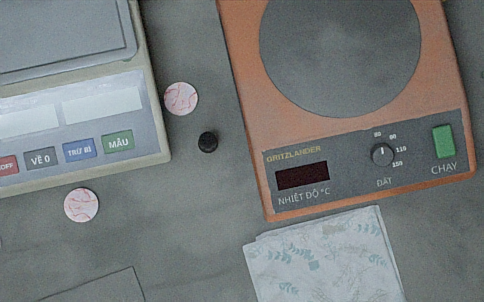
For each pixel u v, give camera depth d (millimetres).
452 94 1543
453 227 1604
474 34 1642
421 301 1590
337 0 1556
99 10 1541
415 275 1595
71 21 1539
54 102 1544
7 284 1591
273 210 1557
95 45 1535
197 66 1634
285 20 1552
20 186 1566
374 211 1600
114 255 1597
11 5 1542
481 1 1649
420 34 1551
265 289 1588
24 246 1598
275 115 1539
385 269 1590
